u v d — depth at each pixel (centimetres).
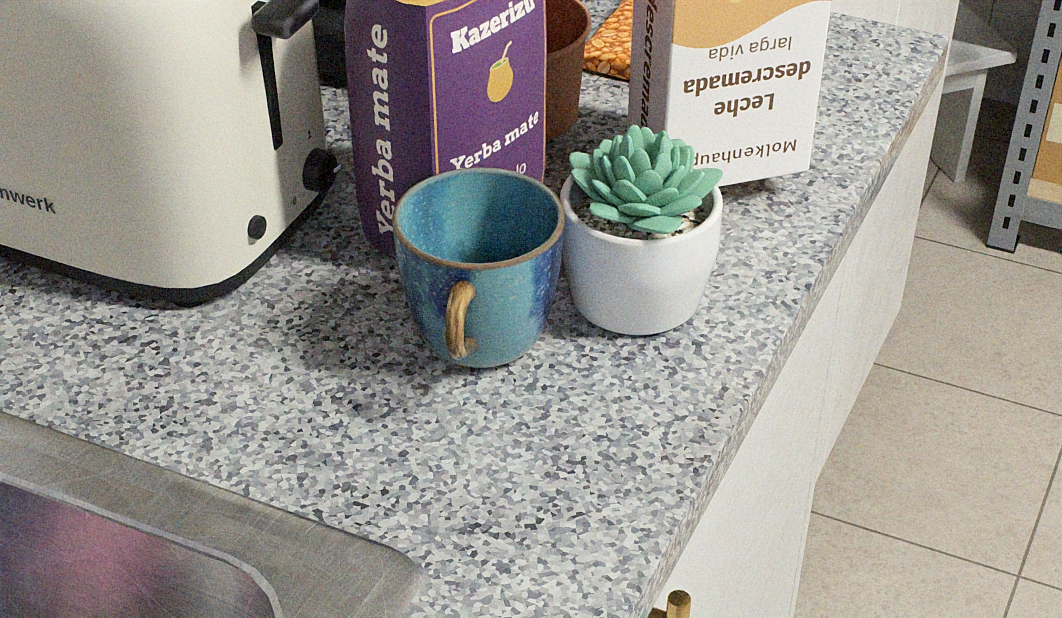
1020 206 237.6
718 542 110.2
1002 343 228.4
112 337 89.4
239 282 91.2
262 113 88.0
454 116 86.6
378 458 82.4
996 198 253.2
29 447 82.8
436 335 85.0
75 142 85.2
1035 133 229.7
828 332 125.6
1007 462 211.4
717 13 88.3
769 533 127.5
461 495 80.4
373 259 94.2
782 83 92.4
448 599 75.6
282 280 92.9
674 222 83.8
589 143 102.5
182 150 84.4
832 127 103.5
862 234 175.9
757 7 88.7
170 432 83.9
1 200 90.5
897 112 104.7
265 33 83.5
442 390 86.0
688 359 87.6
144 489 80.6
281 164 91.2
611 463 81.9
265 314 90.7
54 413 85.0
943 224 248.5
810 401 127.2
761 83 92.0
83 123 84.2
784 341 89.6
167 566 79.6
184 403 85.5
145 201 86.2
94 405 85.5
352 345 88.7
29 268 93.9
